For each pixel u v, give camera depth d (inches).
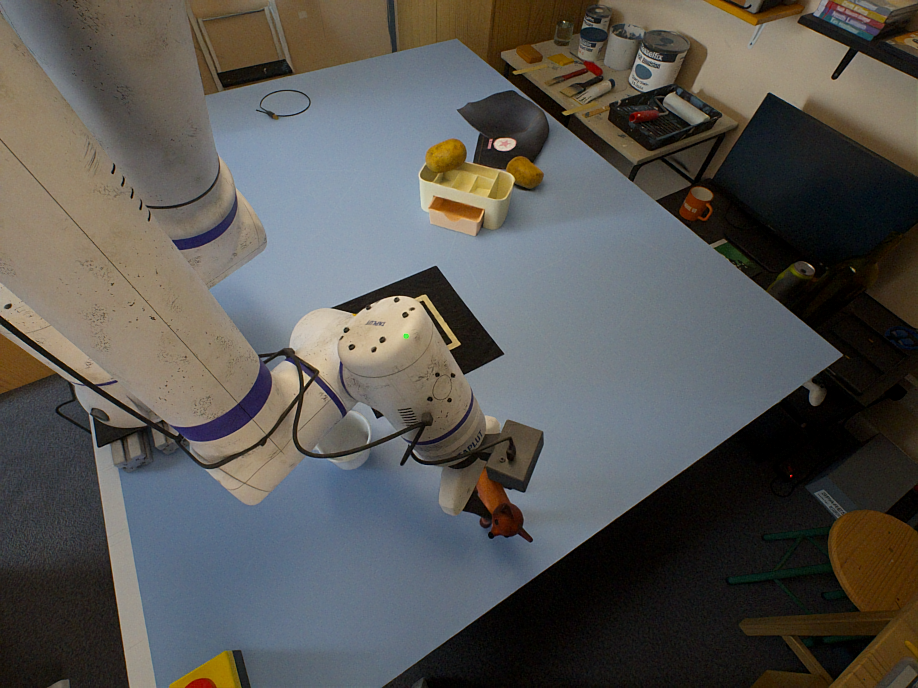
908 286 55.46
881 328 55.19
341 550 26.78
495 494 25.91
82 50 13.59
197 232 22.77
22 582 53.12
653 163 81.05
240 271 38.73
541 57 71.91
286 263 39.46
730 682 50.48
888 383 50.73
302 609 25.02
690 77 68.98
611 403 33.02
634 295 39.02
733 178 60.92
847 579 40.83
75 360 23.40
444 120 53.22
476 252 41.17
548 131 50.91
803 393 58.30
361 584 25.82
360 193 45.16
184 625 24.39
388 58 61.22
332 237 41.50
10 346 61.74
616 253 41.83
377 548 26.92
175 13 14.61
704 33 64.67
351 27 93.80
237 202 25.34
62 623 51.04
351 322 18.53
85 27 13.00
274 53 90.12
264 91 55.21
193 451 18.04
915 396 58.29
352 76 58.11
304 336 22.37
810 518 61.00
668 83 66.78
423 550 26.96
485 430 21.25
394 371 16.73
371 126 51.90
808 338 37.14
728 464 64.83
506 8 69.87
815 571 44.63
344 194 44.97
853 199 50.32
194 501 28.00
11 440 62.56
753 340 36.80
